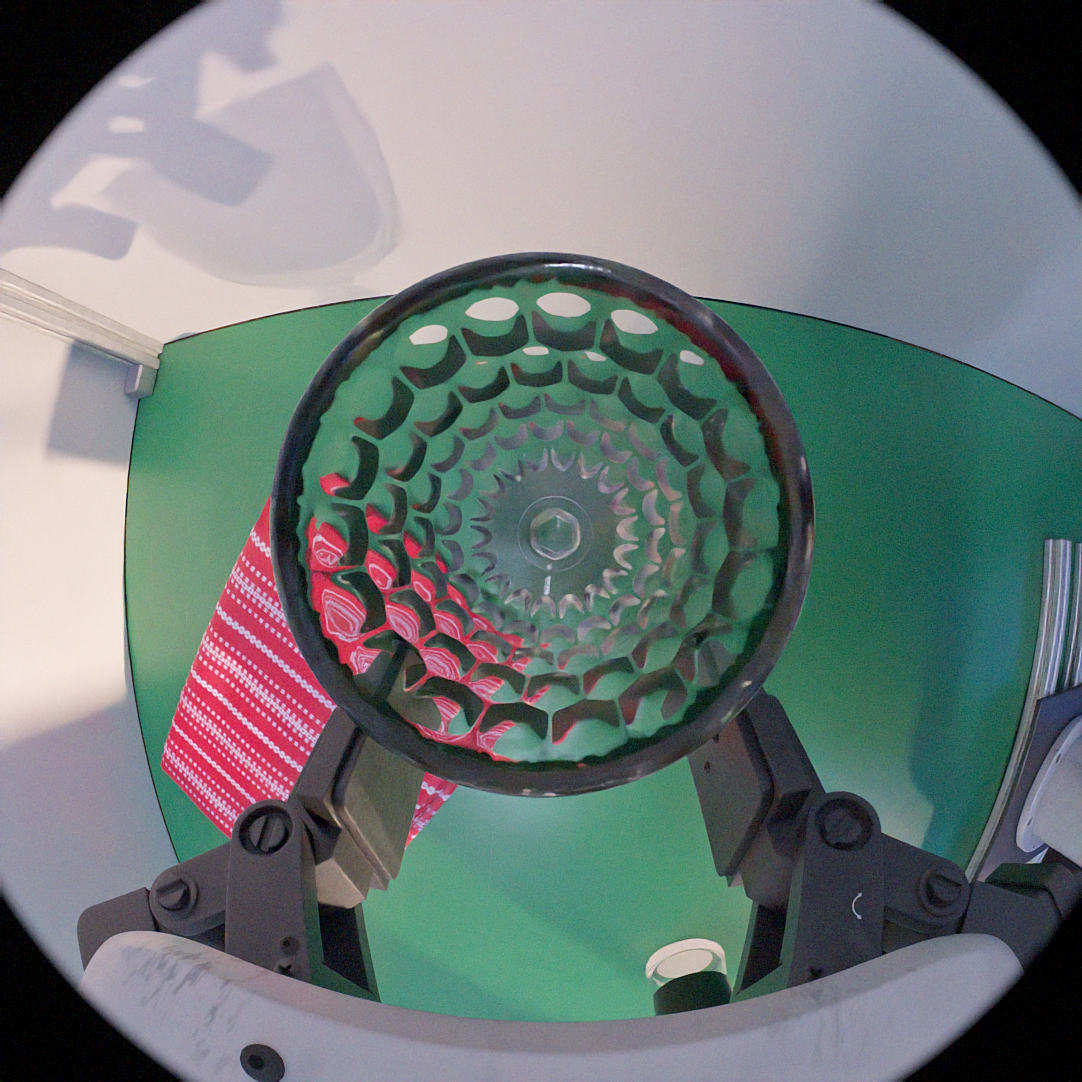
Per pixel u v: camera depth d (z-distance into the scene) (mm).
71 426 172
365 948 51
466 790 218
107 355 186
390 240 167
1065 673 185
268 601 208
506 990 219
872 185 96
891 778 203
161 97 50
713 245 161
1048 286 89
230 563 225
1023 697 194
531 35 65
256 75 60
